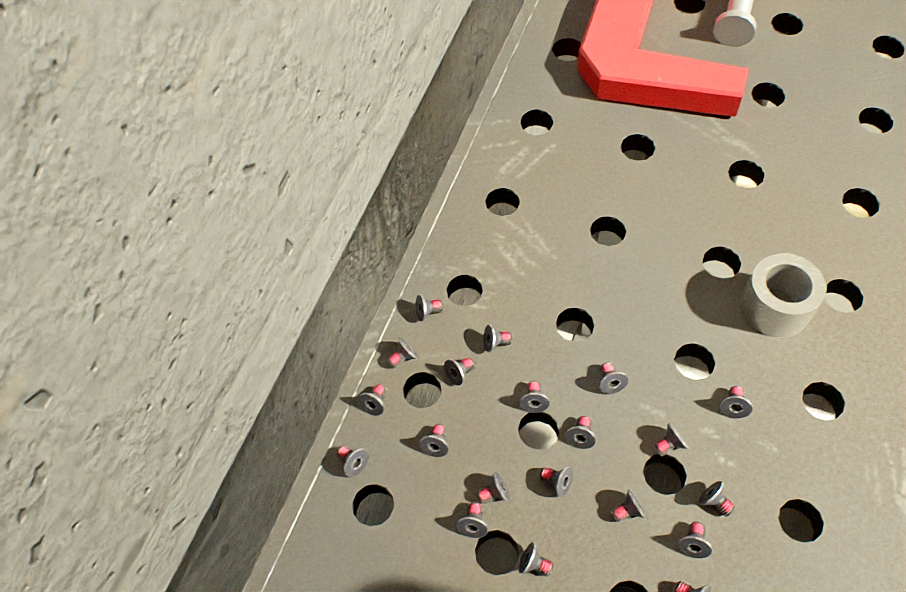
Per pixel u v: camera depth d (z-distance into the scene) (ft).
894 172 1.280
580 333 4.444
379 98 1.371
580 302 1.201
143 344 0.928
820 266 1.208
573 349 1.165
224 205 1.004
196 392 1.075
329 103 1.197
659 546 1.031
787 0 1.468
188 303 0.992
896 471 1.060
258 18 0.958
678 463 1.089
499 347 1.173
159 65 0.815
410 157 1.607
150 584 1.112
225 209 1.009
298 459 1.507
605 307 1.195
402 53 1.411
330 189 1.287
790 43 1.419
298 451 1.495
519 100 1.392
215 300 1.050
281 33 1.015
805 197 1.267
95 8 0.712
